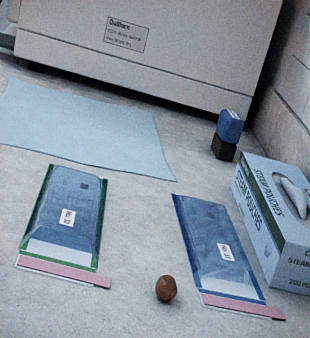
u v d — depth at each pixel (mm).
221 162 1041
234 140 1037
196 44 1165
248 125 1308
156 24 1147
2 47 1170
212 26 1154
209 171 984
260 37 1167
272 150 1128
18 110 967
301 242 691
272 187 825
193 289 649
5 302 536
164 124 1135
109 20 1138
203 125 1206
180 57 1173
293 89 1111
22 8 1121
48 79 1167
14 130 888
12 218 667
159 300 611
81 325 539
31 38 1143
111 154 919
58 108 1033
